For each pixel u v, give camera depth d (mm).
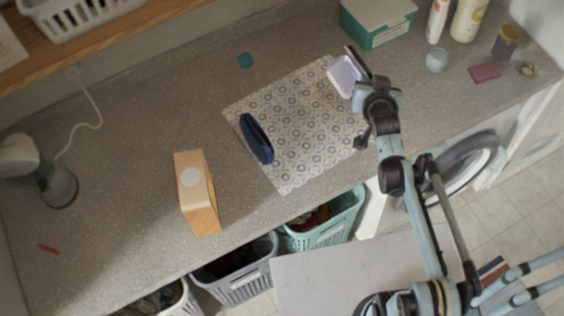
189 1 967
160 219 1235
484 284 2096
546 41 1468
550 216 2235
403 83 1417
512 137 1842
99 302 1144
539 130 1886
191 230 1224
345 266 1161
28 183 1272
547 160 2359
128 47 1301
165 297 1817
